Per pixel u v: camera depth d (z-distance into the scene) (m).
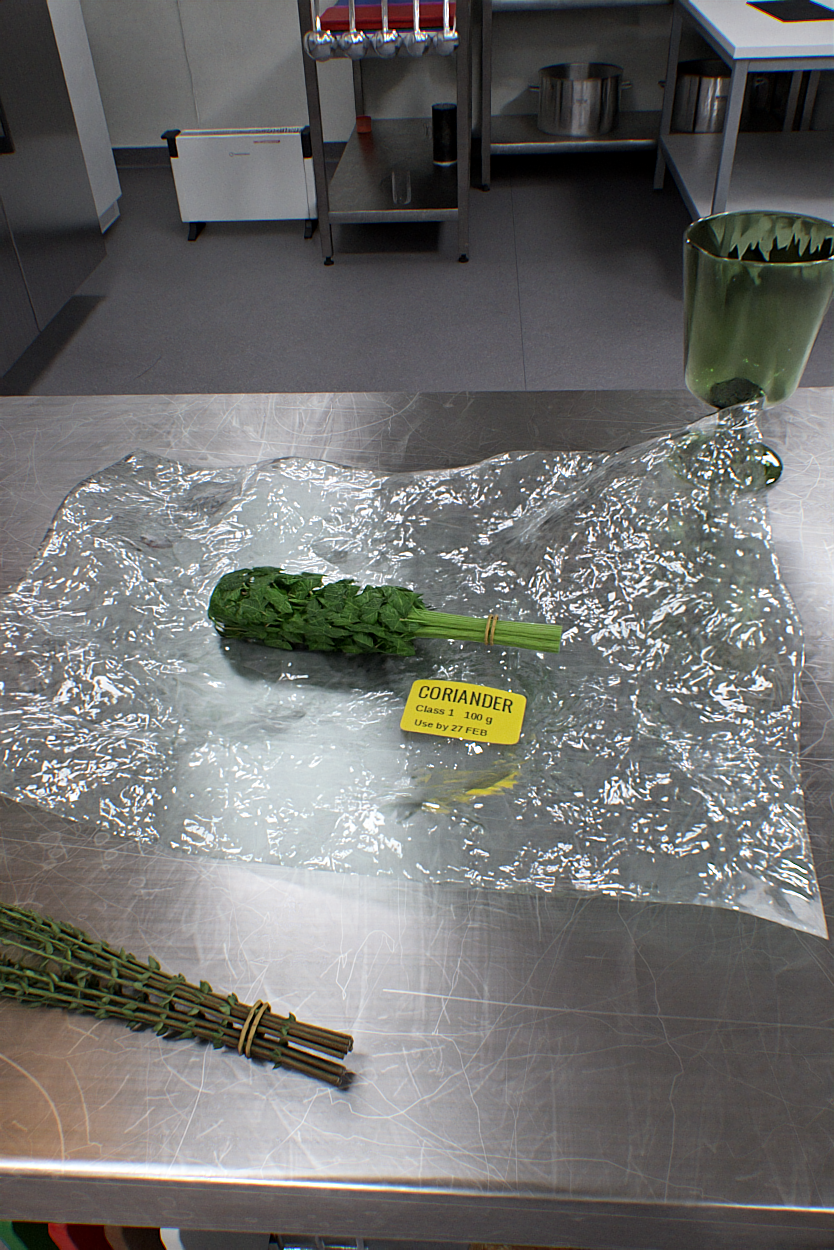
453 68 4.413
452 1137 0.342
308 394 0.793
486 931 0.404
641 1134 0.340
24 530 0.653
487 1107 0.349
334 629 0.520
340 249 3.729
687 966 0.388
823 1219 0.324
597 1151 0.336
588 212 3.952
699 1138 0.338
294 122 4.595
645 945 0.396
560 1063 0.360
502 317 3.160
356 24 3.173
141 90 4.545
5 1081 0.364
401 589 0.547
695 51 4.316
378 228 3.903
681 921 0.404
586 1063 0.360
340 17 3.206
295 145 3.666
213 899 0.422
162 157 4.726
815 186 3.347
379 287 3.408
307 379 2.865
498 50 4.357
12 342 2.697
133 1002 0.370
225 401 0.789
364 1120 0.347
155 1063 0.367
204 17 4.340
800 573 0.583
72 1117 0.352
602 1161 0.334
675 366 2.833
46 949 0.382
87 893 0.427
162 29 4.380
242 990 0.388
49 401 0.802
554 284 3.363
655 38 4.293
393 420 0.752
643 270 3.431
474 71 4.416
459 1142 0.340
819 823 0.440
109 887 0.429
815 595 0.566
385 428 0.743
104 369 2.976
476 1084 0.356
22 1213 0.363
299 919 0.412
